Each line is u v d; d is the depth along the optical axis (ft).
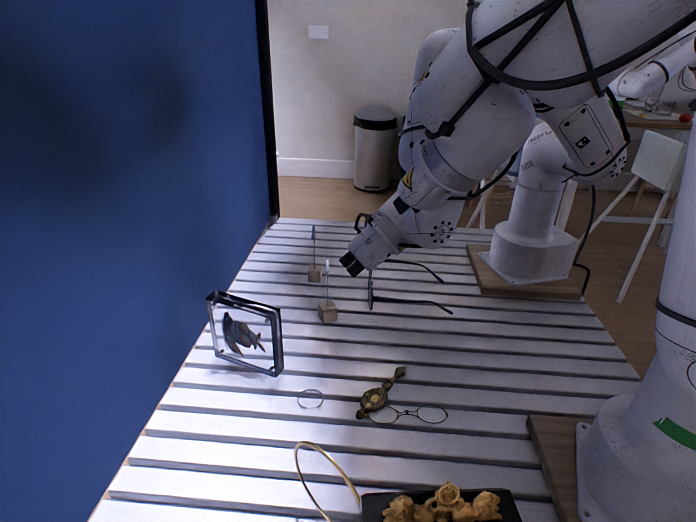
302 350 2.099
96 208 1.310
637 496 1.246
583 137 1.865
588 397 1.914
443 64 1.245
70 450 1.259
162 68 1.648
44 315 1.127
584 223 9.496
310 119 11.159
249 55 2.687
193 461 1.555
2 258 0.989
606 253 8.235
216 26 2.142
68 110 1.168
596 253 8.223
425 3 9.726
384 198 10.537
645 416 1.253
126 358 1.523
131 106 1.460
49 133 1.106
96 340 1.349
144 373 1.653
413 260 2.942
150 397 1.710
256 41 2.814
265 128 3.124
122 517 1.373
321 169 11.749
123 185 1.442
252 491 1.461
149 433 1.681
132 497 1.457
